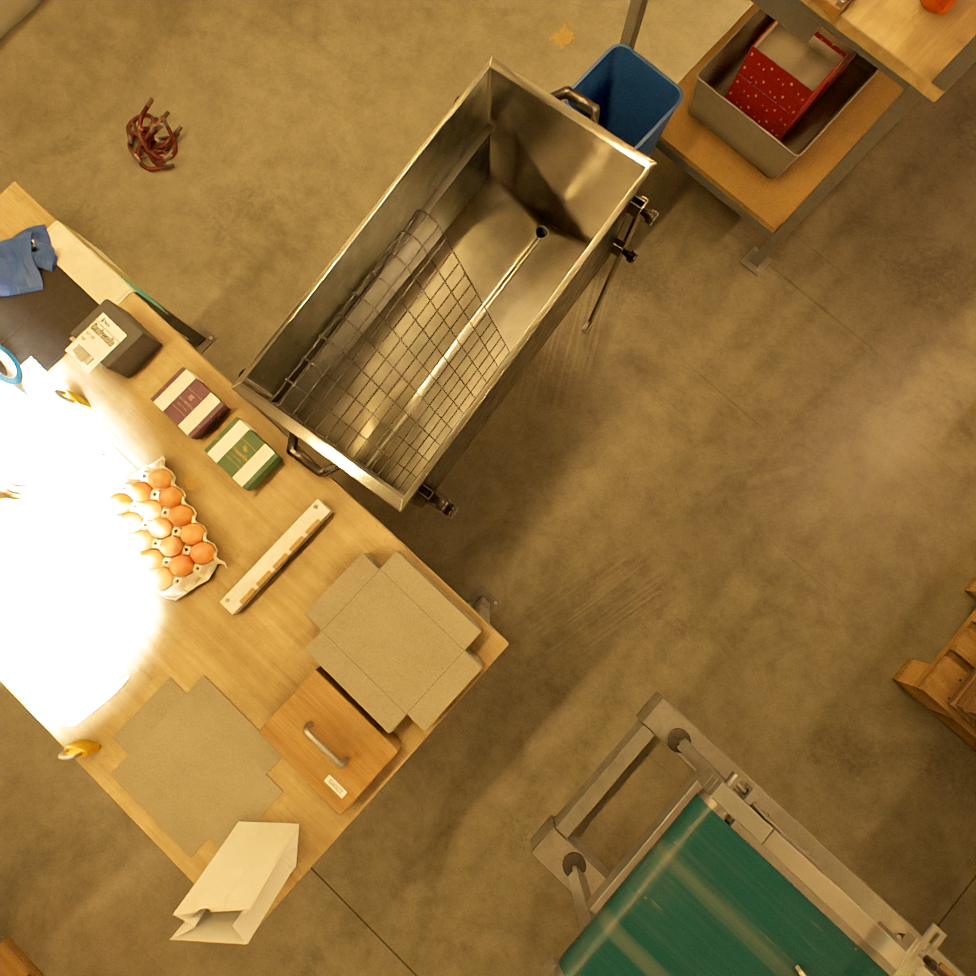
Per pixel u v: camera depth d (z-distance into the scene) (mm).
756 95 1867
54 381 1271
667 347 2144
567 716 1993
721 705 1993
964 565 2041
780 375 2128
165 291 2187
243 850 1069
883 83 2022
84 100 2283
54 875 1948
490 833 1951
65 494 1239
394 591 1152
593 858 1802
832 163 1989
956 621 2019
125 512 1199
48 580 1218
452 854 1944
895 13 1302
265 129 2262
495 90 1375
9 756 1994
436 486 1517
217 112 2272
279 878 1075
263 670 1194
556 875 1748
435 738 1989
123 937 1923
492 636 1198
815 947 1096
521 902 1925
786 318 2153
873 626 2020
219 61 2298
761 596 2035
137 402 1263
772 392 2121
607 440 2105
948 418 2104
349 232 2208
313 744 1122
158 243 2210
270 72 2290
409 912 1924
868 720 1983
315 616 1148
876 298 2159
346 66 2290
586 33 2298
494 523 2073
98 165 2250
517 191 1690
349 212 2218
